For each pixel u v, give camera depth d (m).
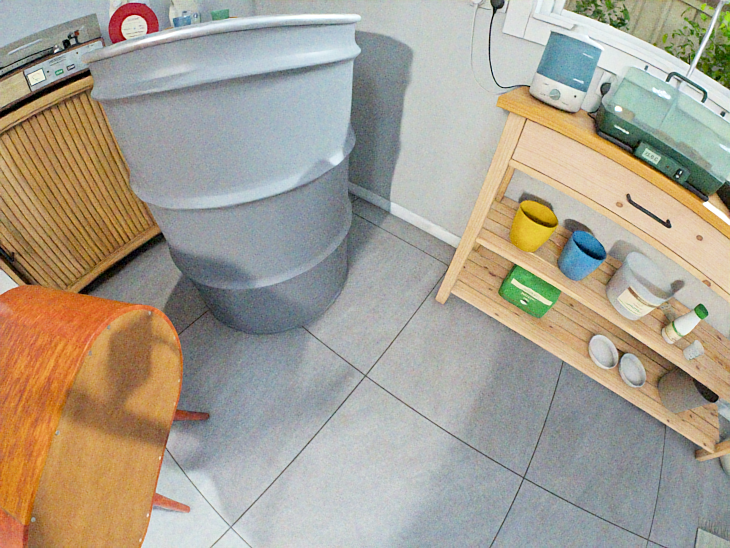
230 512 0.529
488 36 0.666
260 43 0.327
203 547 0.450
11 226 0.451
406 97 0.968
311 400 0.774
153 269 1.019
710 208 0.336
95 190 0.668
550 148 0.513
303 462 0.652
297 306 0.854
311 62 0.390
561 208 0.861
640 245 0.729
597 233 0.819
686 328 0.514
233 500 0.552
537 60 0.631
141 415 0.379
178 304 0.929
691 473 0.562
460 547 0.519
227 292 0.717
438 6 0.681
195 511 0.509
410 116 1.011
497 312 0.924
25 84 0.331
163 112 0.341
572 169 0.507
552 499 0.593
